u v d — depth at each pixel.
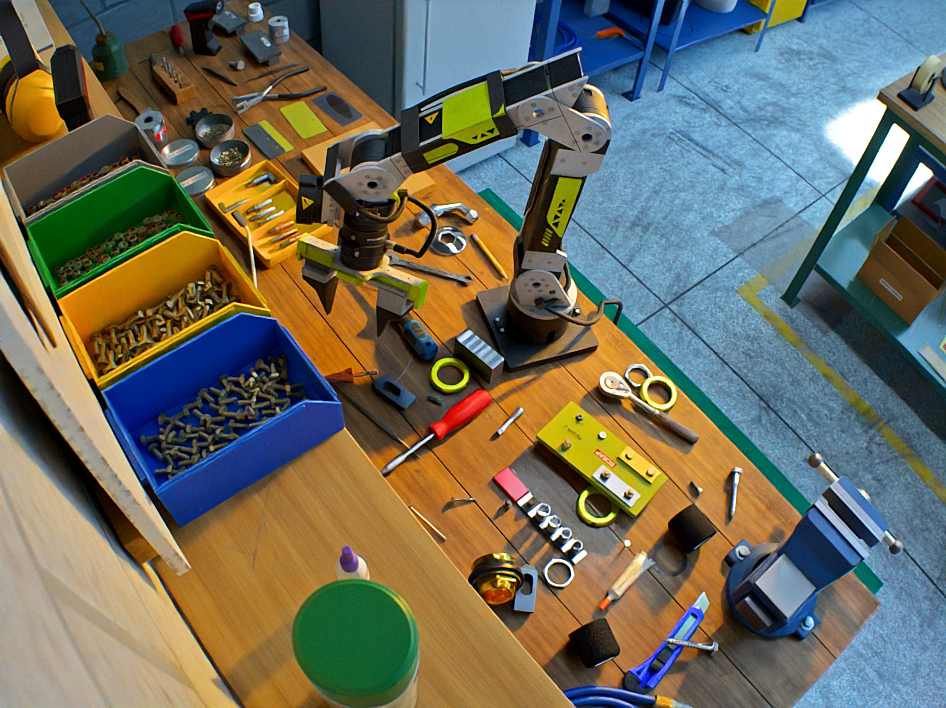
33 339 0.312
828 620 0.928
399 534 0.608
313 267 1.022
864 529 0.865
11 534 0.214
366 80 2.248
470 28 2.073
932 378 2.020
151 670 0.308
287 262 1.201
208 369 0.647
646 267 2.440
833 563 0.850
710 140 2.835
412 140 0.839
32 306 0.326
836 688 1.711
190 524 0.597
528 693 0.543
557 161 0.853
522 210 2.538
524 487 1.012
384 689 0.360
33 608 0.190
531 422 1.073
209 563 0.581
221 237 1.223
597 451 1.020
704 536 0.940
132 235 0.751
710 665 0.892
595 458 1.015
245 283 0.689
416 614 0.573
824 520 0.866
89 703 0.183
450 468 1.027
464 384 1.089
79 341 0.612
